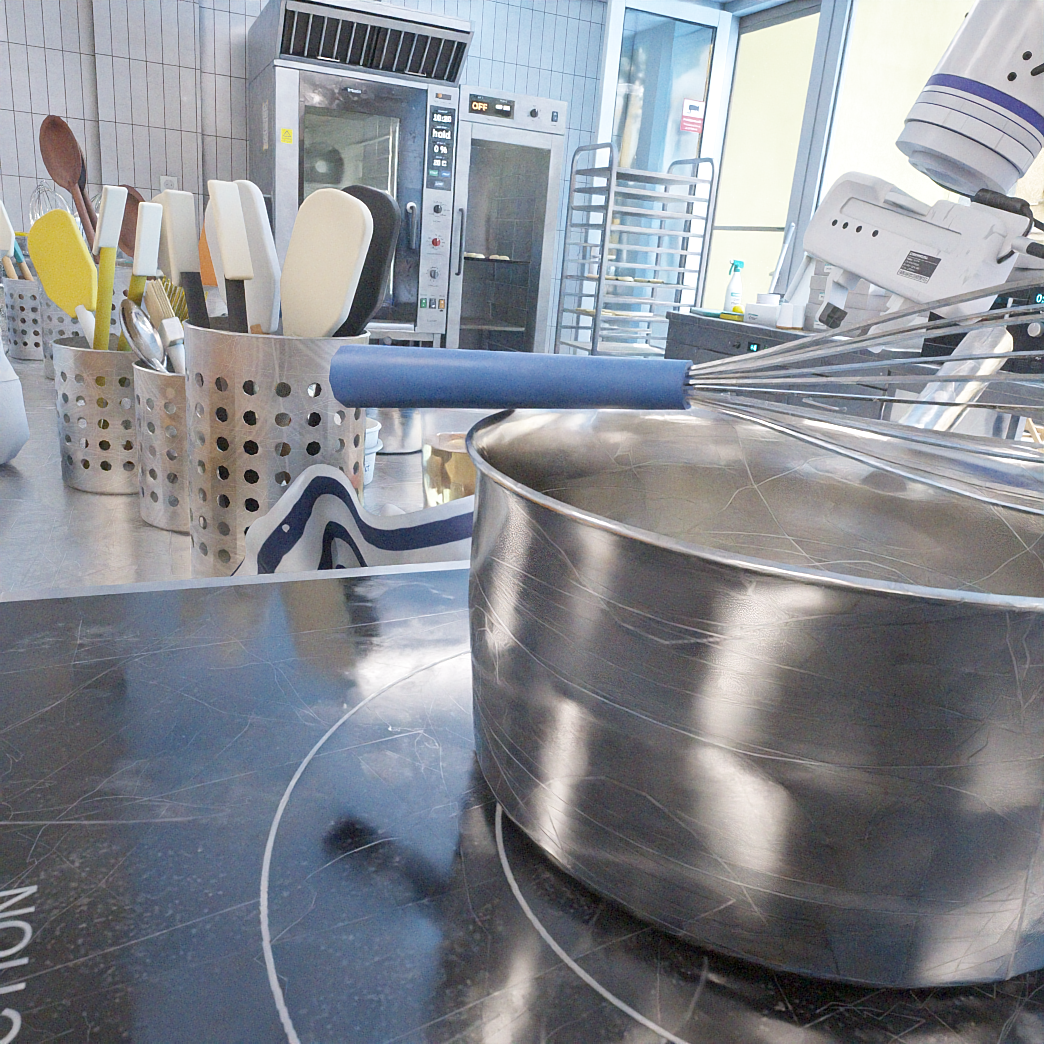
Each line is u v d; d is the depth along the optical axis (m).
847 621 0.149
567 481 0.301
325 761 0.241
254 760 0.239
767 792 0.162
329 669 0.293
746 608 0.154
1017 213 0.618
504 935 0.186
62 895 0.186
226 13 4.517
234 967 0.172
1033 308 0.216
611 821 0.183
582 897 0.199
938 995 0.180
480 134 4.435
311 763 0.240
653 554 0.160
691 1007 0.172
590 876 0.192
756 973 0.181
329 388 0.558
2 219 1.448
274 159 3.964
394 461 0.998
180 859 0.200
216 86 4.598
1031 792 0.156
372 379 0.282
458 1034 0.161
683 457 0.322
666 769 0.170
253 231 0.587
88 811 0.213
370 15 3.779
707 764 0.165
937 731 0.152
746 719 0.159
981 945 0.171
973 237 0.625
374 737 0.255
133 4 4.290
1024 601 0.141
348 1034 0.159
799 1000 0.176
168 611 0.326
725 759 0.163
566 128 5.418
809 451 0.319
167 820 0.212
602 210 4.554
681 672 0.163
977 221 0.626
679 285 4.665
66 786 0.221
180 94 4.485
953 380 0.192
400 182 4.199
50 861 0.195
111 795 0.219
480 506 0.214
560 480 0.298
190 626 0.315
